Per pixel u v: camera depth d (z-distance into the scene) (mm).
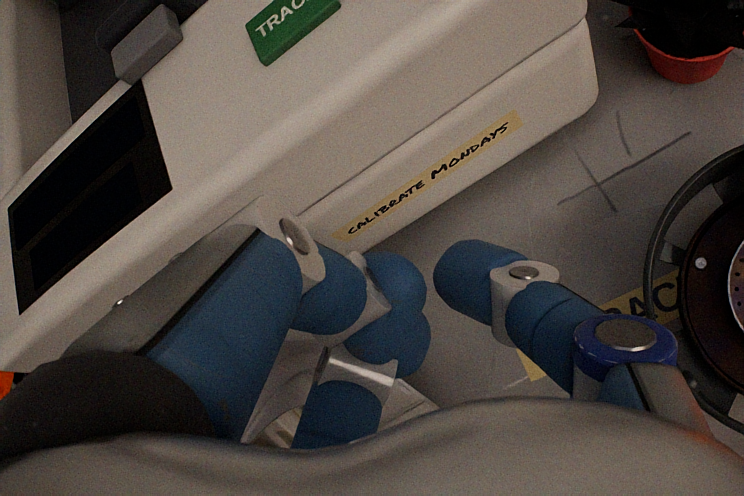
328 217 235
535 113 228
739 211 187
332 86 173
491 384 258
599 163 256
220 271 62
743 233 185
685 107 243
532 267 127
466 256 137
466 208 282
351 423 113
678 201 182
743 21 205
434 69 177
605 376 90
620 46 263
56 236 221
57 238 220
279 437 144
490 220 275
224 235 73
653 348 89
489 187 279
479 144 231
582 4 178
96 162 218
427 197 257
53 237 221
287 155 185
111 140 216
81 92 314
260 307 61
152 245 201
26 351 230
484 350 263
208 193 190
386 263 121
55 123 300
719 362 180
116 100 221
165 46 209
